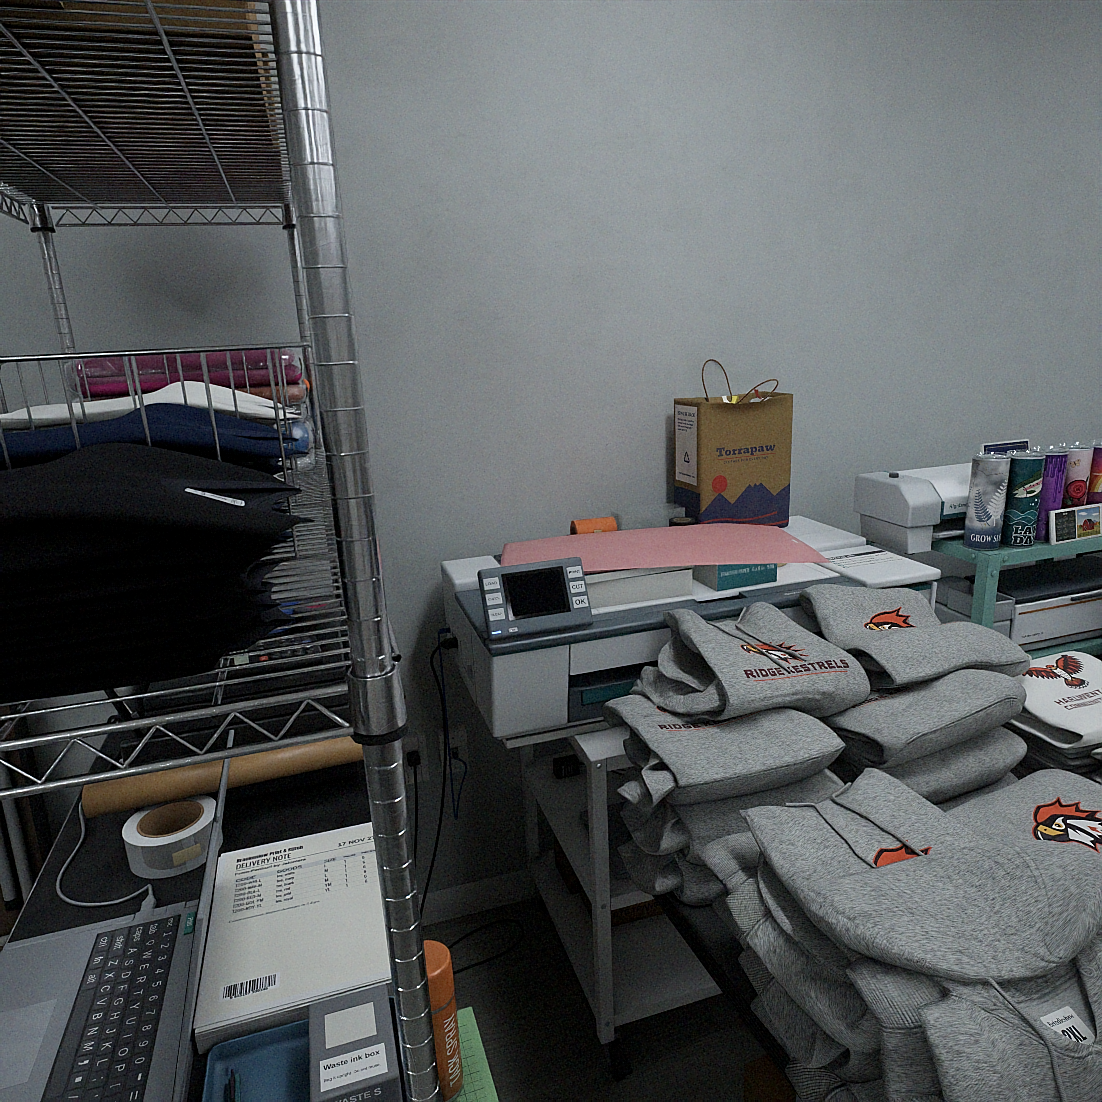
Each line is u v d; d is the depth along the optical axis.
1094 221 2.199
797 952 0.816
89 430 0.700
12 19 0.601
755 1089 1.425
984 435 2.272
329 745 1.137
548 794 1.878
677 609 1.414
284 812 1.139
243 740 1.145
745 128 1.833
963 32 1.937
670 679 1.312
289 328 1.647
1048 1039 0.667
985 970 0.715
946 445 2.240
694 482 1.862
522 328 1.794
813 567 1.697
